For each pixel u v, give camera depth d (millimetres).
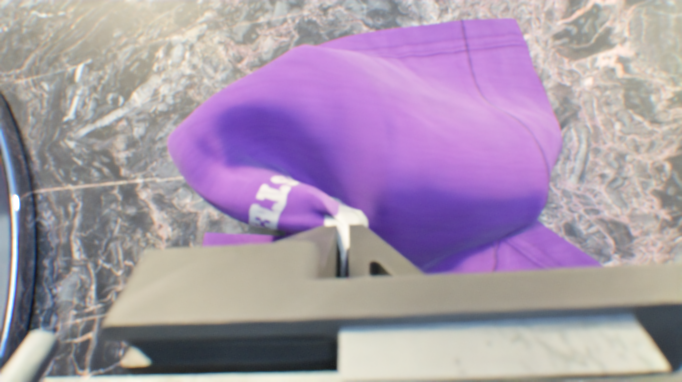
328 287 59
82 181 203
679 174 186
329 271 84
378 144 128
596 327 52
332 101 130
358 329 56
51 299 195
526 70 189
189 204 198
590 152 190
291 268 63
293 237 101
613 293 54
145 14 215
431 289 57
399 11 206
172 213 198
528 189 132
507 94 185
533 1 203
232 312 57
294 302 58
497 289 56
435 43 201
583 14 200
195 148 126
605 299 53
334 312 56
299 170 145
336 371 62
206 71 208
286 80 131
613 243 183
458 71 194
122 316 58
